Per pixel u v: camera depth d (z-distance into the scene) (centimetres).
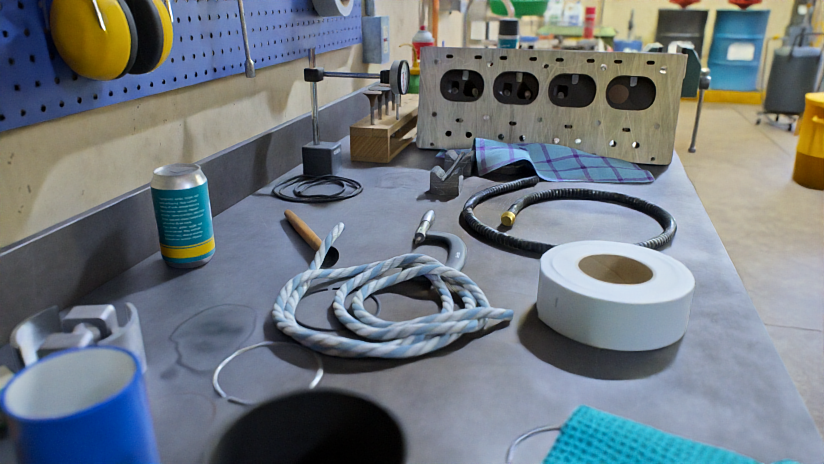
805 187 409.7
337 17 136.4
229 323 65.2
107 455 38.5
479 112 129.3
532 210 98.4
